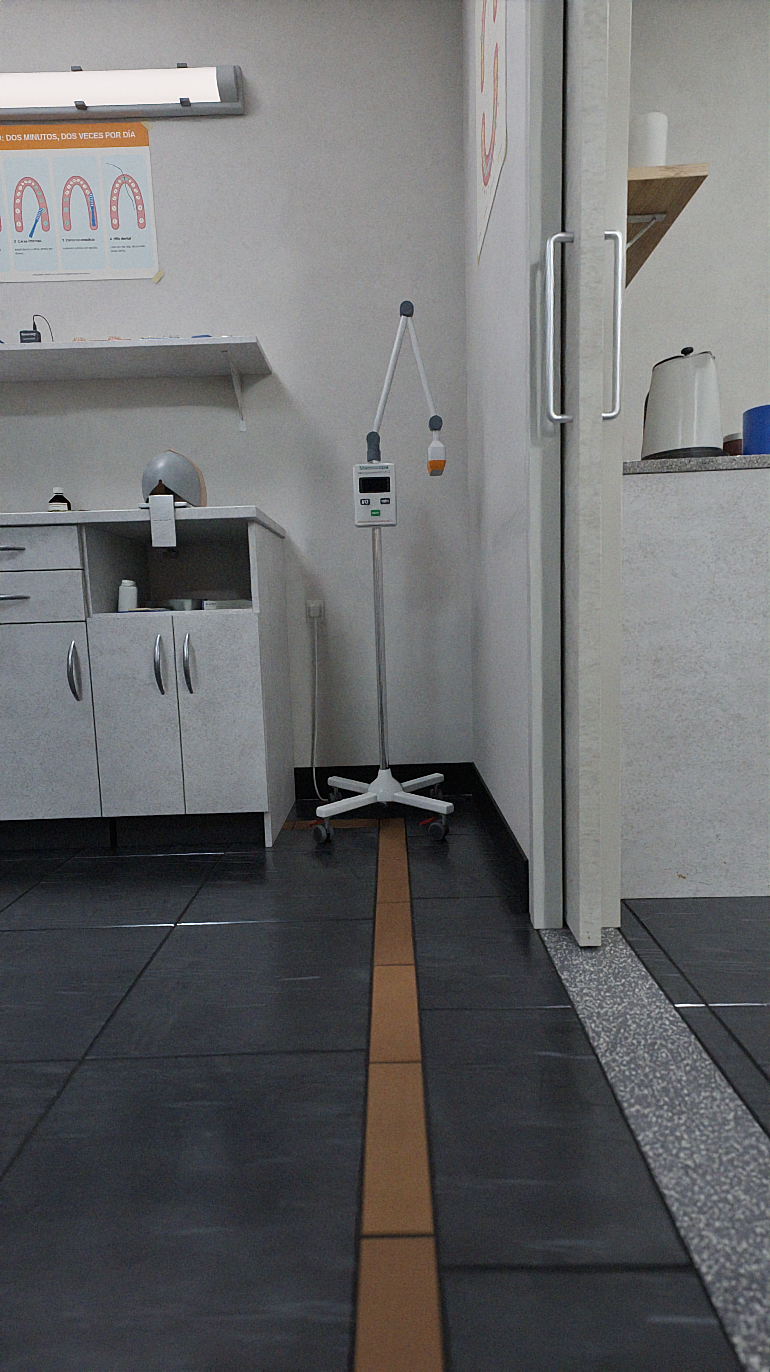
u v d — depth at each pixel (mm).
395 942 1240
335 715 2194
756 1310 591
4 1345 585
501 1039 954
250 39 1978
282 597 2078
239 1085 880
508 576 1453
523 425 1251
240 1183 731
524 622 1296
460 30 1968
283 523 2128
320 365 2073
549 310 1106
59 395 2094
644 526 1308
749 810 1368
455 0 1960
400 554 2133
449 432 2090
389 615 2155
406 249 2034
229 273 2048
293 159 2011
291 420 2093
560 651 1214
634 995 1051
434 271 2039
